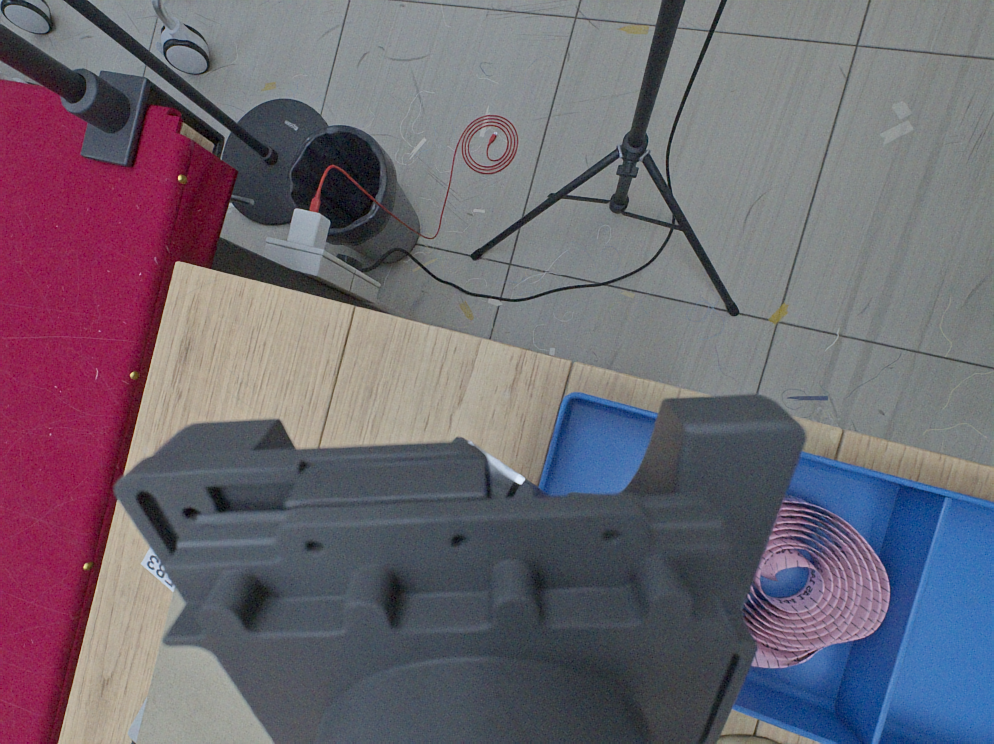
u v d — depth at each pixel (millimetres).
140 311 318
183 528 73
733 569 87
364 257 1111
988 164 858
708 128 960
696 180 962
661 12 473
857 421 893
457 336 273
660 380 967
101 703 319
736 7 954
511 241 1039
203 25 1220
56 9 1323
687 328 959
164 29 1119
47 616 327
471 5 1071
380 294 1101
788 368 919
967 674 215
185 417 311
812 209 917
